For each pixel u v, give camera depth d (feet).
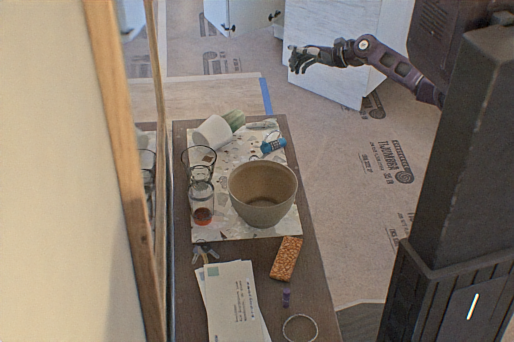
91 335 1.582
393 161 9.308
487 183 3.504
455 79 3.218
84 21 1.784
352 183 8.951
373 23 9.174
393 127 9.920
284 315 4.167
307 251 4.580
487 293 4.243
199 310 4.198
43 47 1.276
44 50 1.282
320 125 9.967
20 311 1.010
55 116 1.332
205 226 4.754
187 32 12.164
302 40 10.192
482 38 3.047
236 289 4.293
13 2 1.093
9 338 0.951
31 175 1.116
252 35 12.081
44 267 1.166
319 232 8.243
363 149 9.517
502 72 2.952
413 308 4.163
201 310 4.198
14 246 0.995
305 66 5.394
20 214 1.037
